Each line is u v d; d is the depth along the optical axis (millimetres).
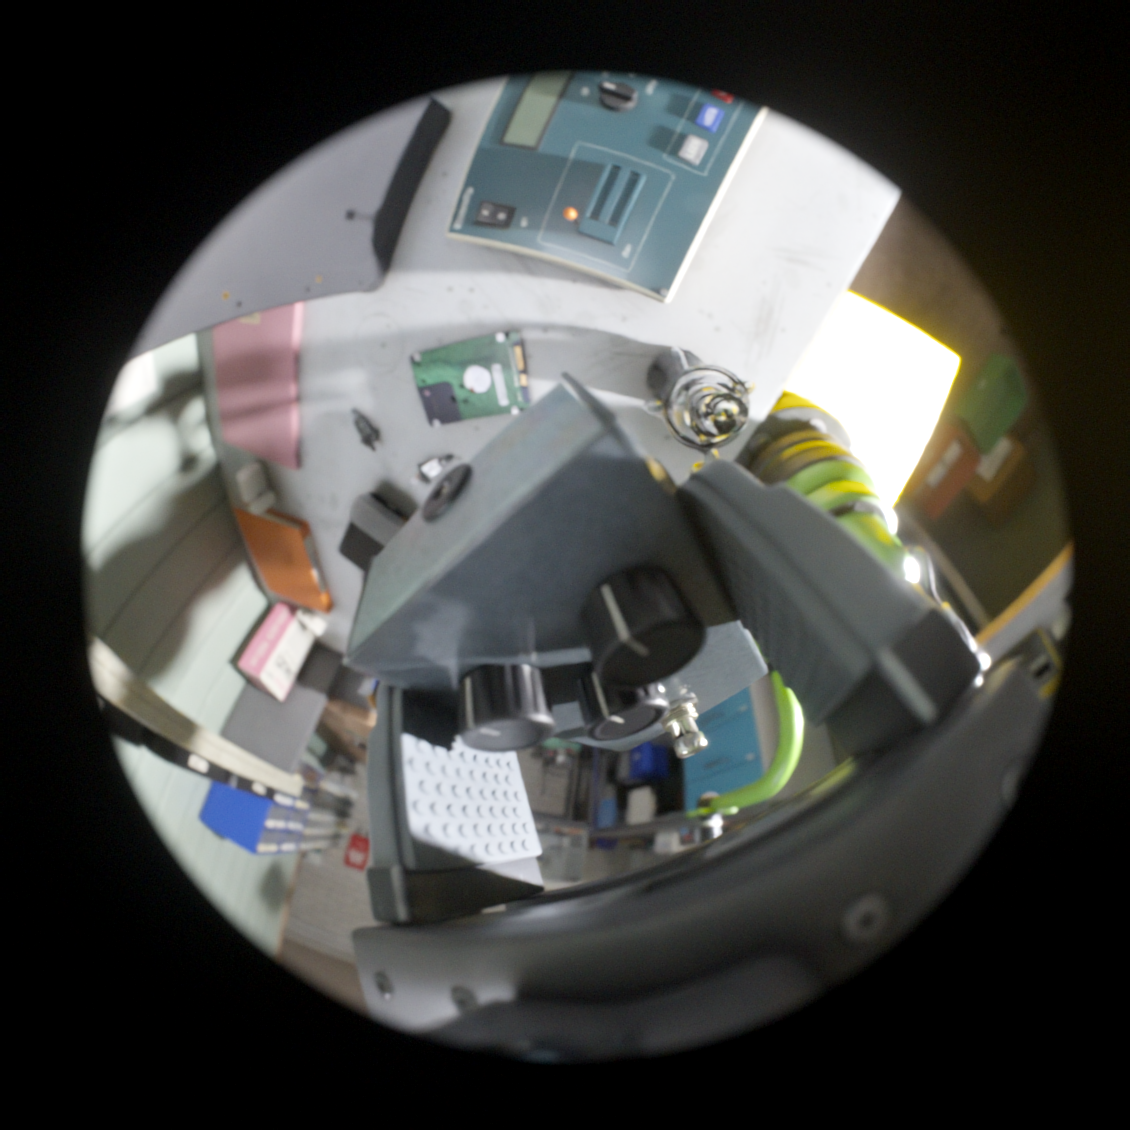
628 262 157
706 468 57
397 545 69
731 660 90
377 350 241
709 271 184
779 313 195
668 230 139
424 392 262
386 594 58
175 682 297
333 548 423
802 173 109
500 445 60
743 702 1439
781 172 114
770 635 57
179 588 300
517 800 72
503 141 100
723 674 96
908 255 441
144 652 231
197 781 325
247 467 305
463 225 142
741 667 96
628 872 55
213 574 377
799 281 173
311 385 260
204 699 372
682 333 221
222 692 427
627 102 76
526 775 2846
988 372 532
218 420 278
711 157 99
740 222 152
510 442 58
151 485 212
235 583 441
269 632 494
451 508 58
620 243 149
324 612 506
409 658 58
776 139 94
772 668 369
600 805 2200
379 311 216
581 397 57
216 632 403
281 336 212
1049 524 532
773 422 300
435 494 65
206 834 314
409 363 251
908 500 1010
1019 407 513
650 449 295
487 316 224
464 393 263
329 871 1591
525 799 75
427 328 230
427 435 301
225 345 205
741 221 151
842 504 220
